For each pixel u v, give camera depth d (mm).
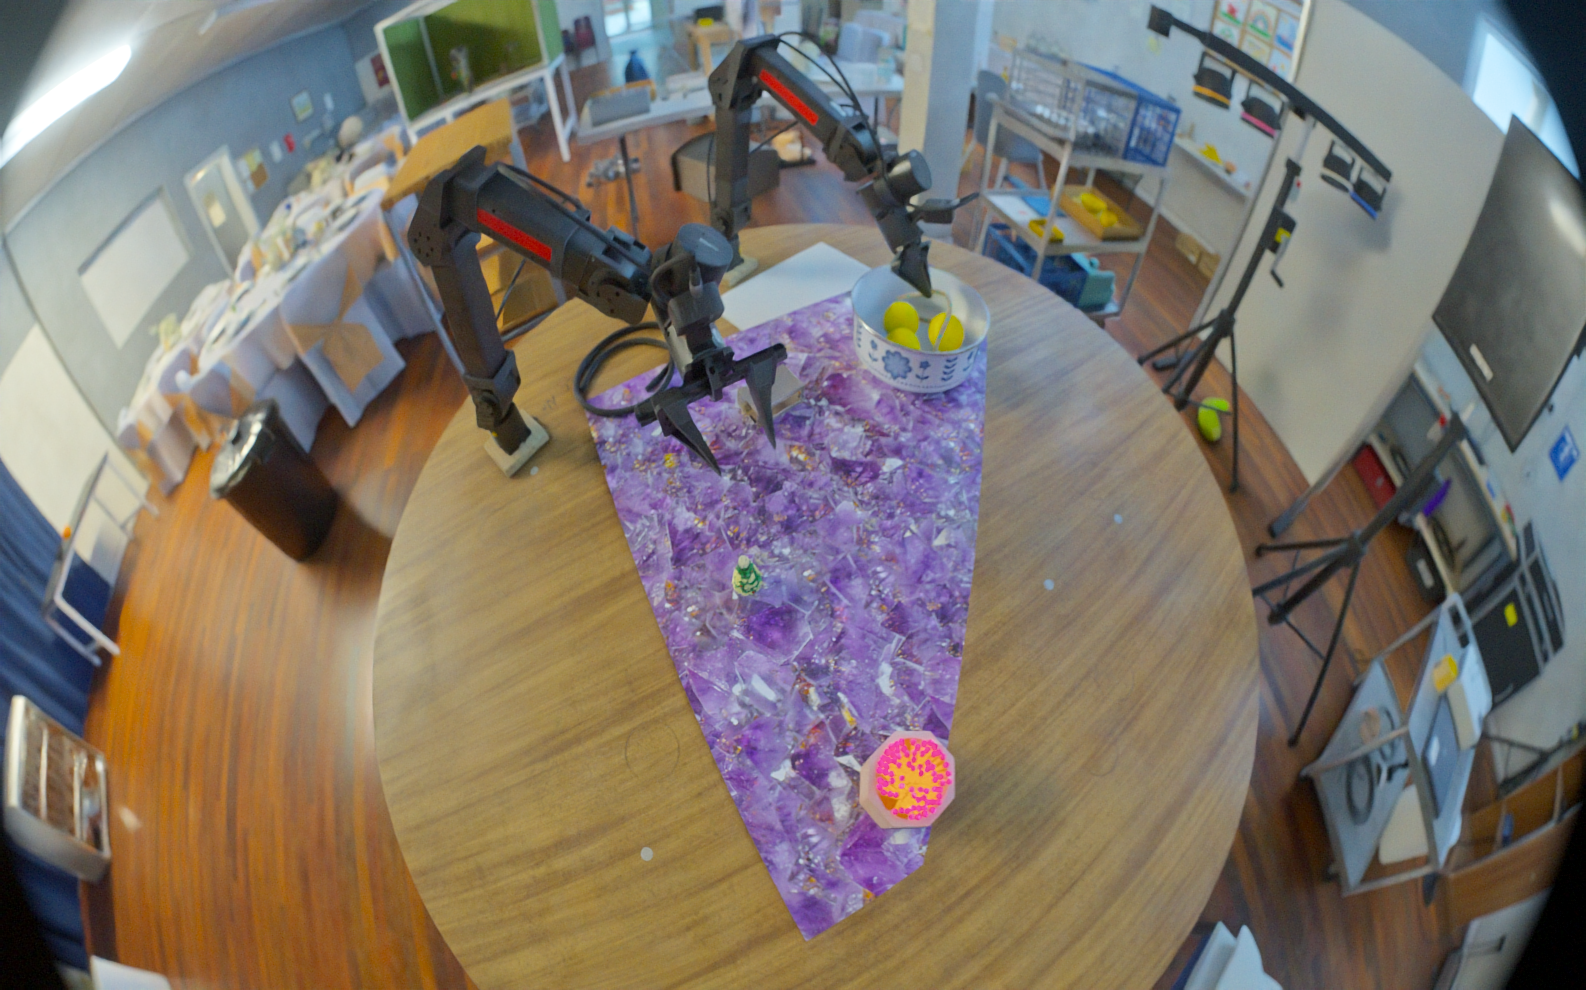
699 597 597
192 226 2262
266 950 571
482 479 726
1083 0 2748
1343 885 512
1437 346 914
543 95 5115
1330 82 603
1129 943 325
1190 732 446
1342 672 1010
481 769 477
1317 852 698
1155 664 504
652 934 386
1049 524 631
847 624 572
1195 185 2612
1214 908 747
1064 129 1241
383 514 1605
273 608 1343
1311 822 766
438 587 617
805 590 598
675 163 2832
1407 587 1097
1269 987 319
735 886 417
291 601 1369
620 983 353
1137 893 356
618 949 375
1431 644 508
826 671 542
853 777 476
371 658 1268
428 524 681
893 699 520
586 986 347
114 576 1300
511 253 2175
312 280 1418
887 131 3225
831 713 515
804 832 446
